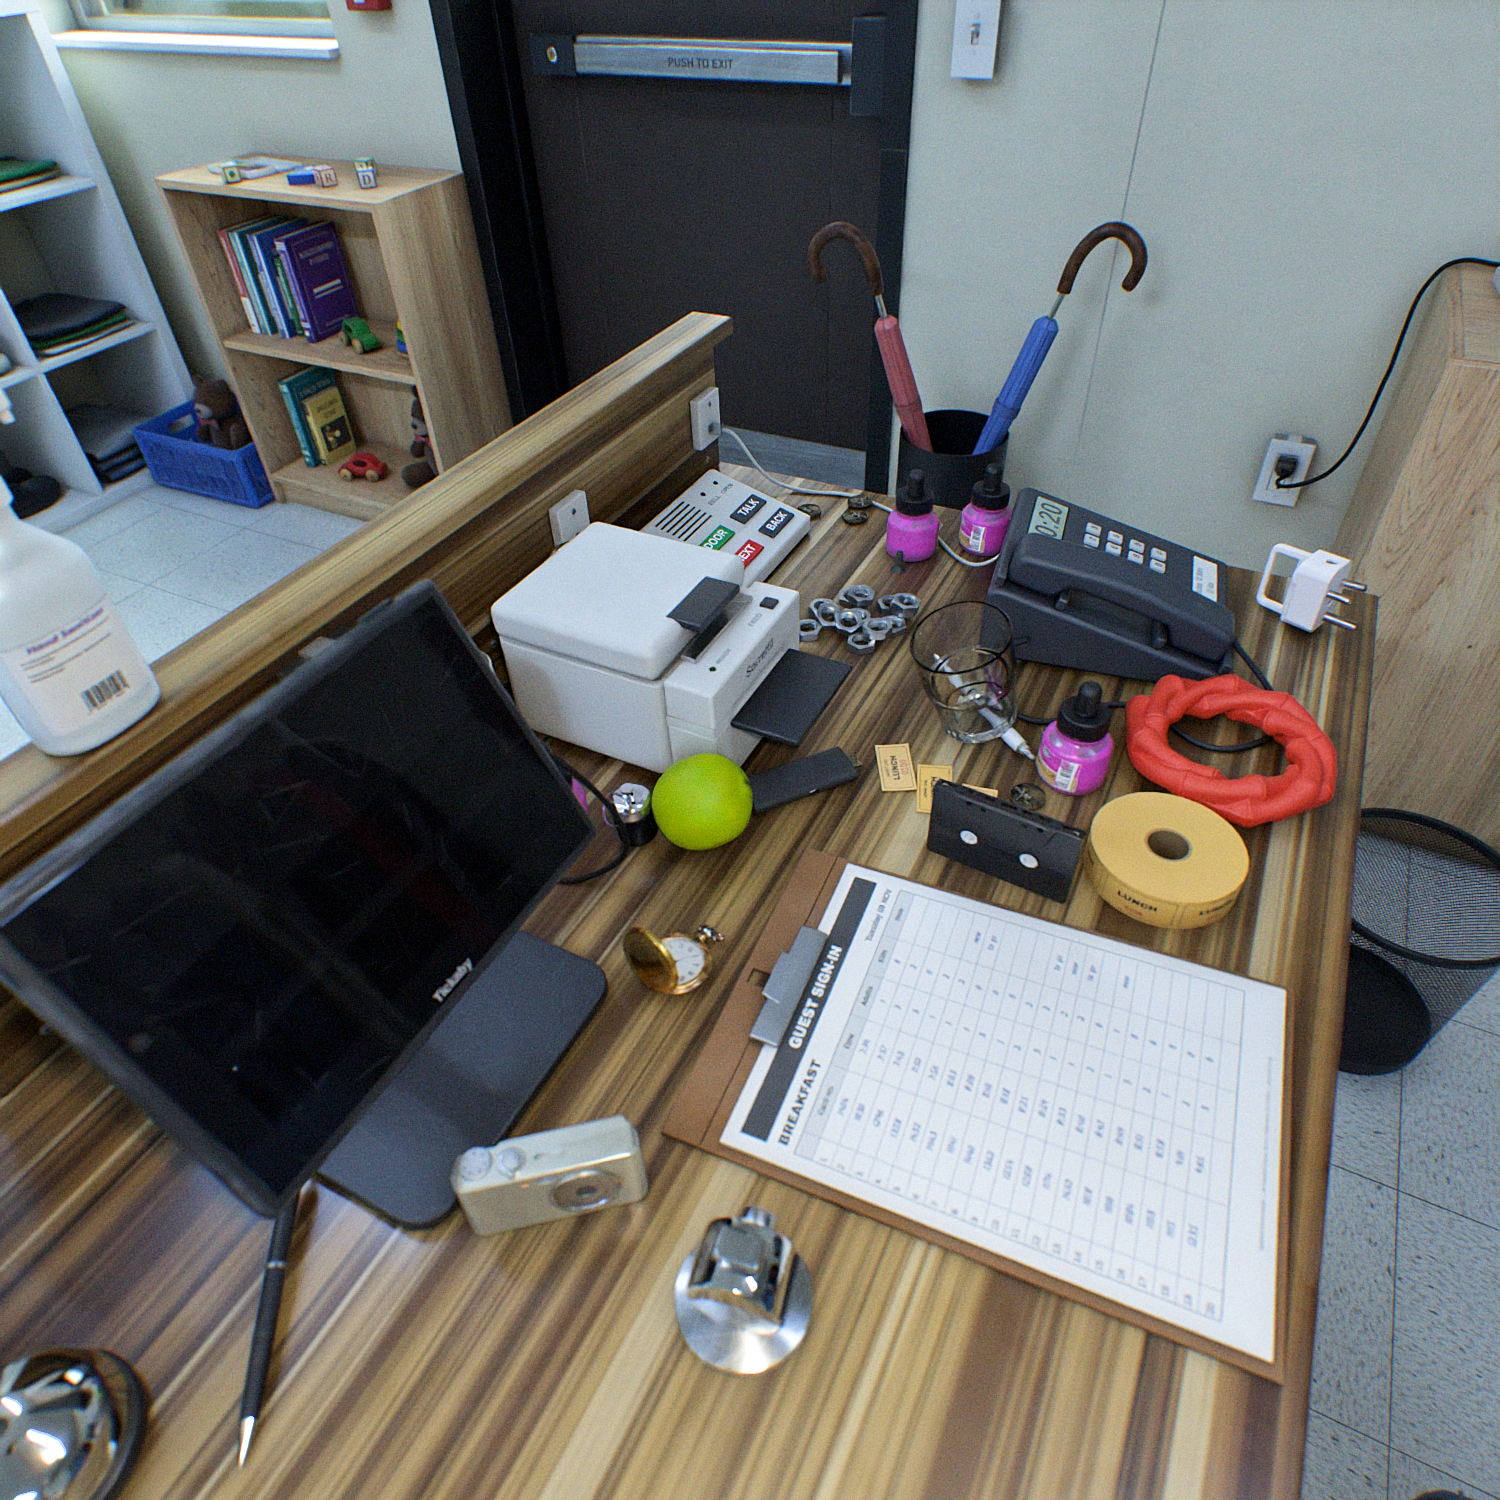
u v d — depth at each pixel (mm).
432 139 2172
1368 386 1645
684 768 687
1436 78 1385
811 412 2340
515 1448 449
